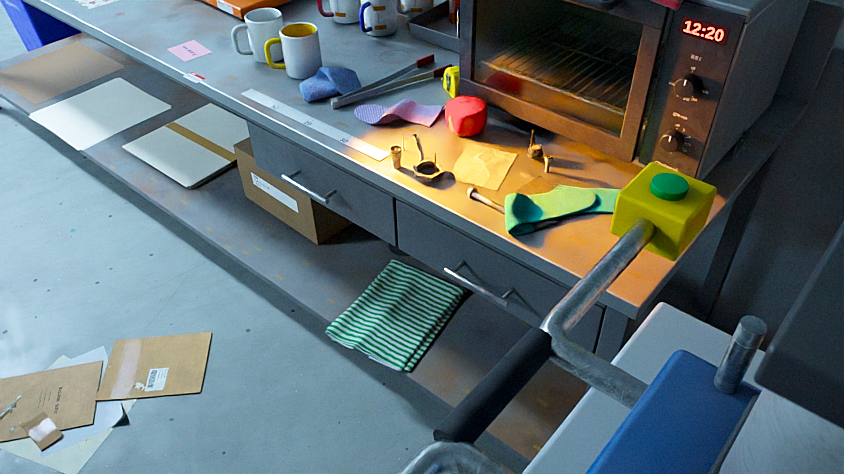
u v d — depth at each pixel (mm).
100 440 1714
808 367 232
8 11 3165
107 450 1693
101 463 1667
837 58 1367
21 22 3133
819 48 1298
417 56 1541
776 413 291
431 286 1839
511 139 1281
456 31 1630
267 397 1807
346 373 1864
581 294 549
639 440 415
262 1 1691
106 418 1762
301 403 1792
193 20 1701
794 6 1111
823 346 237
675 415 428
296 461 1665
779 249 1679
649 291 979
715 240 1788
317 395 1810
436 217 1211
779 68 1237
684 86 1015
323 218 1951
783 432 285
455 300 1803
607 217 1106
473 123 1255
